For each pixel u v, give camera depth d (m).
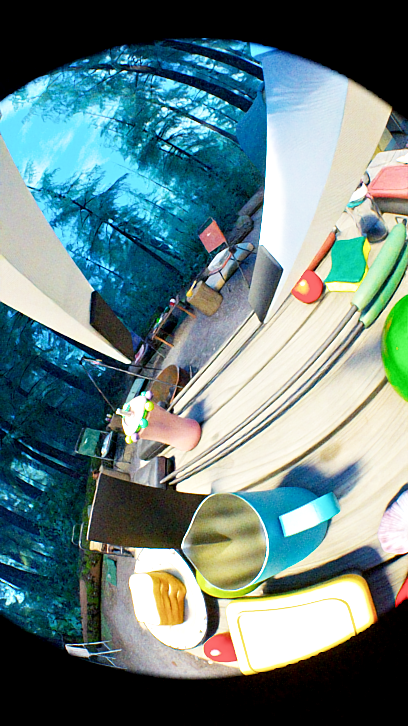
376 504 0.067
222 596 0.069
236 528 0.135
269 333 0.323
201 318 3.053
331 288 0.221
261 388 0.278
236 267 2.765
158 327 3.453
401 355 0.064
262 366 0.305
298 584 0.061
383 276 0.113
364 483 0.091
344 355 0.176
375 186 0.108
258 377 0.296
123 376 8.021
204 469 0.285
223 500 0.129
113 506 0.153
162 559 0.200
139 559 0.223
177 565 0.167
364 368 0.146
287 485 0.159
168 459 0.365
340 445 0.135
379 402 0.116
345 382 0.162
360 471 0.101
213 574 0.072
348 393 0.154
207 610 0.073
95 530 0.121
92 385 9.615
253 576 0.068
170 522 0.174
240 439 0.241
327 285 0.223
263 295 0.065
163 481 0.300
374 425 0.112
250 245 2.566
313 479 0.139
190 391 0.476
